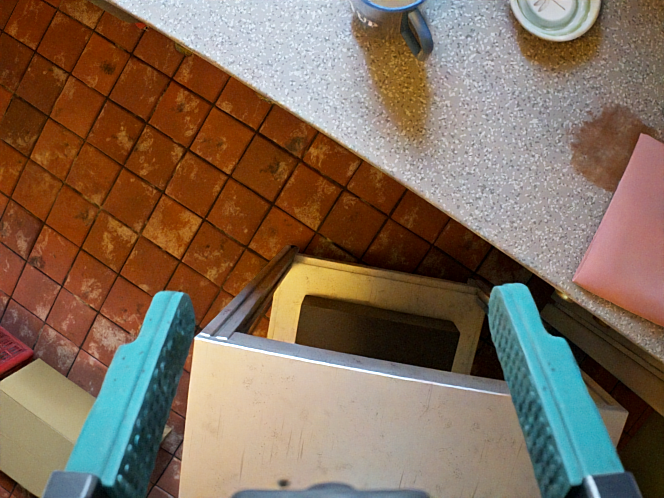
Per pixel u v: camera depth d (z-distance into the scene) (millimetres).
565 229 480
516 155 473
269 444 619
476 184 480
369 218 1400
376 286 1275
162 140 1412
